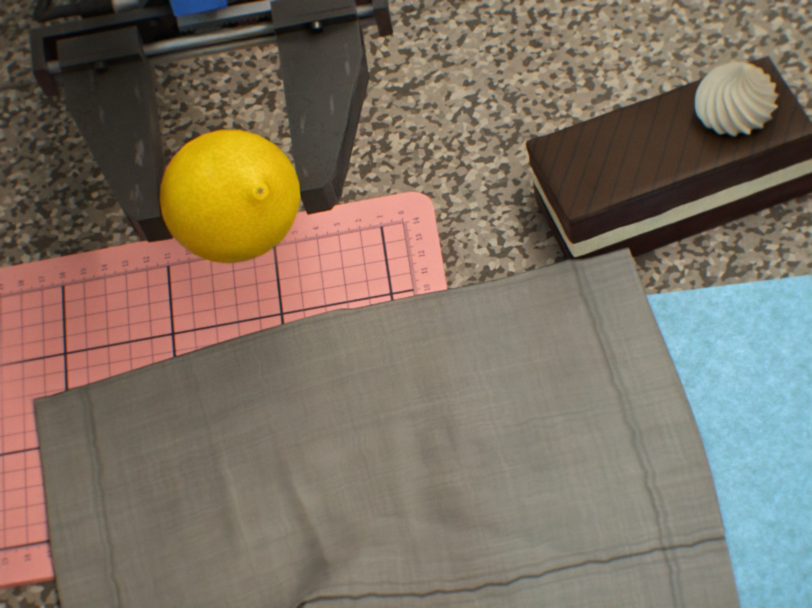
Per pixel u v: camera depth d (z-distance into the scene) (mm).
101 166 955
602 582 948
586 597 945
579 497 975
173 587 977
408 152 1112
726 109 1023
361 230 1083
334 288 1064
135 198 948
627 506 969
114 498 1008
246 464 1009
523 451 993
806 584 936
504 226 1076
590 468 983
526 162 1098
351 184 1105
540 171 1039
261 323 1058
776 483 968
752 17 1134
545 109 1116
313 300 1062
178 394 1038
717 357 1011
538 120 1113
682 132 1041
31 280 1094
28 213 1124
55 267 1096
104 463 1020
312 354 1040
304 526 986
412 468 996
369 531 975
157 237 964
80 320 1075
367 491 992
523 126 1112
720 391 1000
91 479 1016
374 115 1130
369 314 1050
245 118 1141
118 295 1080
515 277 1048
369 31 1165
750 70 1024
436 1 1172
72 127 1155
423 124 1122
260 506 993
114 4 988
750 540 953
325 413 1020
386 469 997
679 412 994
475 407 1010
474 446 998
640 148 1038
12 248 1112
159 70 1170
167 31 989
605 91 1118
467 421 1006
